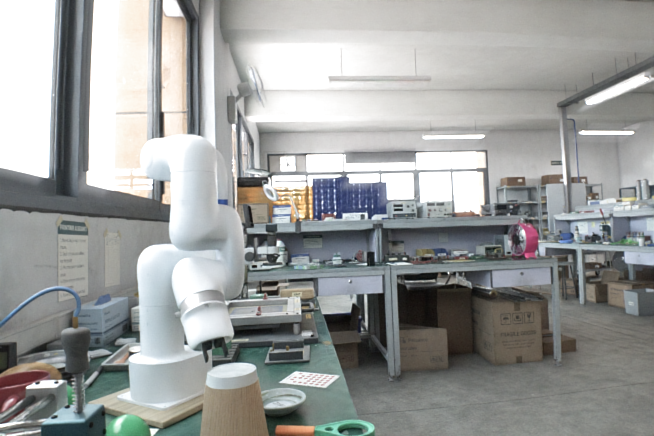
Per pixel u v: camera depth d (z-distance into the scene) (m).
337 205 4.077
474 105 7.174
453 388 2.987
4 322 0.391
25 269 1.115
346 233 3.990
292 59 5.650
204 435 0.632
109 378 0.979
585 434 2.186
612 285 5.489
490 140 10.275
